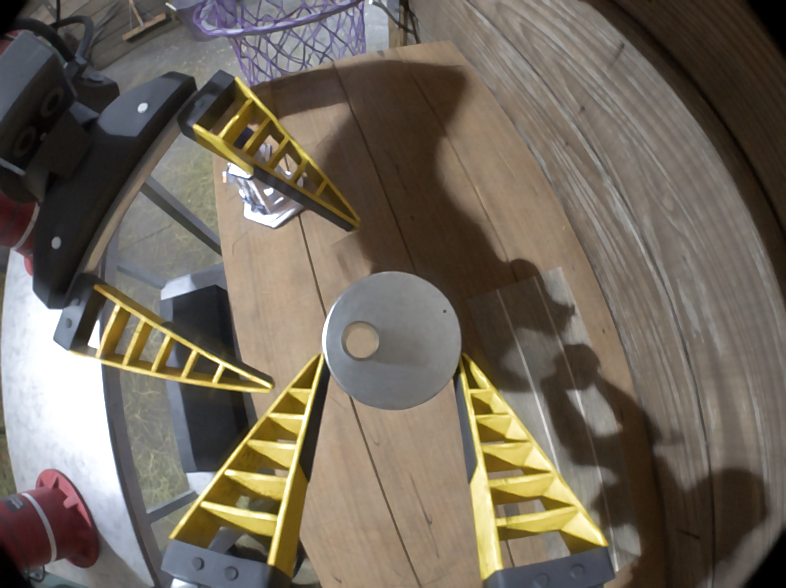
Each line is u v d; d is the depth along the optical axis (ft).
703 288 0.902
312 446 0.412
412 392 0.465
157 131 0.439
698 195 0.817
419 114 1.864
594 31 0.933
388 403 0.459
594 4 0.845
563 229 1.652
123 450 1.342
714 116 0.630
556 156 1.592
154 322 0.434
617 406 1.409
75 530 1.018
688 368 1.055
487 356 1.495
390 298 0.488
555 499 0.316
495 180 1.736
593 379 1.448
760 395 0.655
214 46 6.186
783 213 0.487
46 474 1.147
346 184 1.740
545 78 1.388
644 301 1.267
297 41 6.012
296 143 0.525
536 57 1.367
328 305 1.573
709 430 0.922
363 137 1.848
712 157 0.700
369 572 1.234
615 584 1.122
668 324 1.135
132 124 0.392
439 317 0.489
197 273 4.128
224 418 3.294
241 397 3.623
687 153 0.800
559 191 1.689
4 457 2.560
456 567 1.232
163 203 2.438
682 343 1.083
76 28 4.705
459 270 1.605
